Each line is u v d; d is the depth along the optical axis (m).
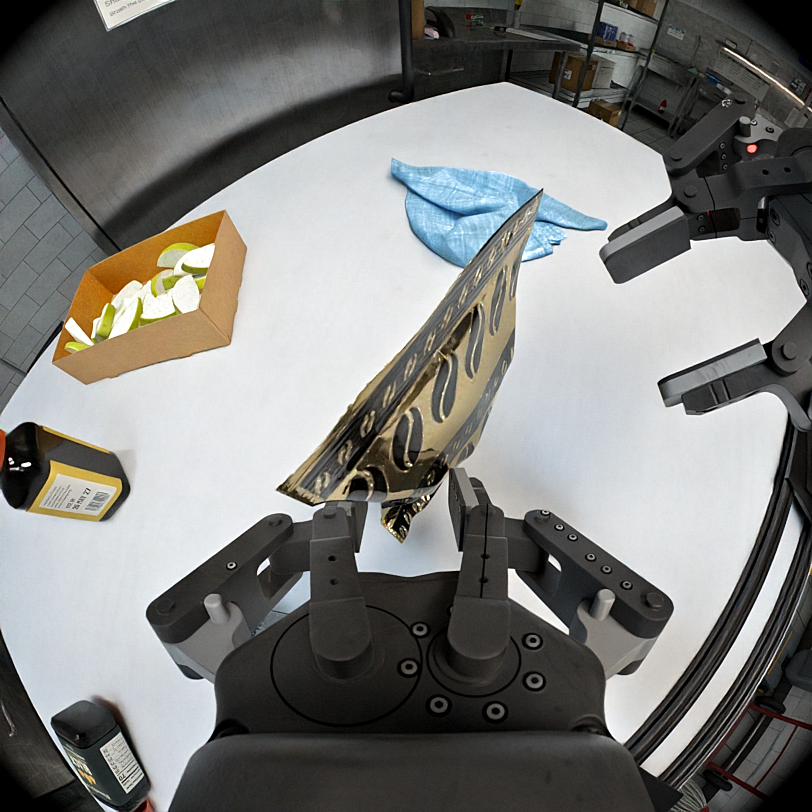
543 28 1.001
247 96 0.363
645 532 0.208
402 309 0.285
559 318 0.277
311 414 0.255
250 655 0.053
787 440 0.214
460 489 0.127
